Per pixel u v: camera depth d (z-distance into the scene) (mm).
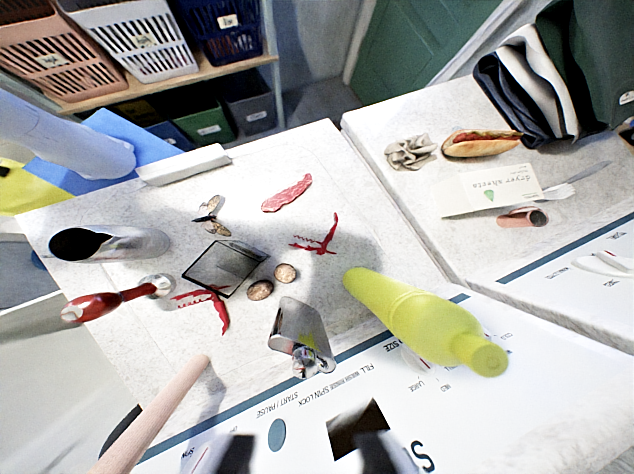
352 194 281
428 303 115
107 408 383
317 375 208
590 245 256
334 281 260
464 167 305
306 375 127
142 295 201
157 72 666
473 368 84
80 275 234
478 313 211
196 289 241
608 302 180
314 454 145
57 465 279
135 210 242
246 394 217
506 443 118
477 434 126
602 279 204
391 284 161
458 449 123
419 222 293
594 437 111
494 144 264
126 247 177
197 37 612
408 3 774
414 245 284
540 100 280
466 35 682
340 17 946
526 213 264
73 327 497
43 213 236
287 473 140
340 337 252
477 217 300
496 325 191
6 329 394
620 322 162
